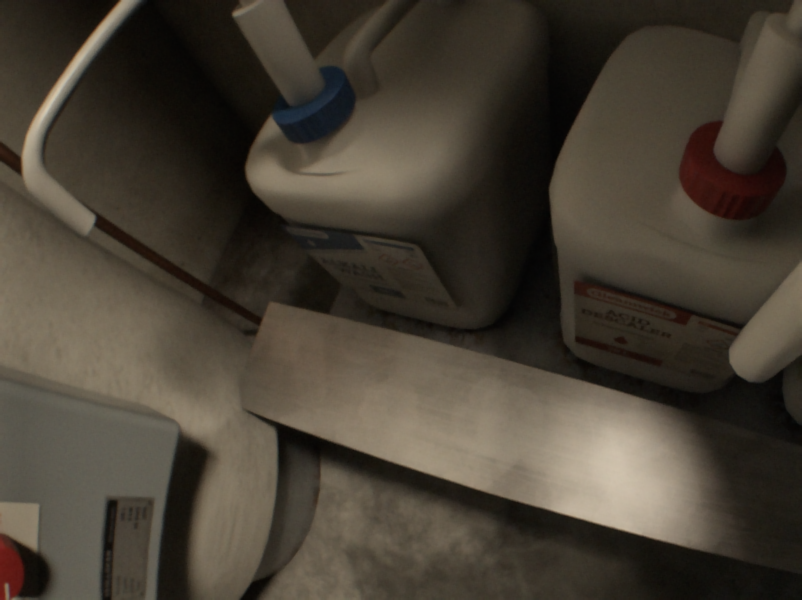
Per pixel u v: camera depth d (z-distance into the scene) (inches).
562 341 23.83
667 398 24.03
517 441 17.74
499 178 14.93
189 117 16.77
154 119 13.81
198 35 11.92
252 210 27.63
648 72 11.91
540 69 13.60
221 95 18.40
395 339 17.67
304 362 17.16
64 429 5.45
